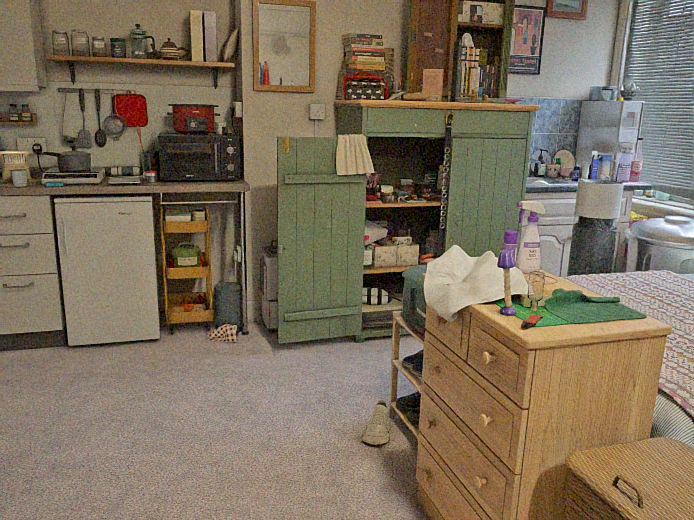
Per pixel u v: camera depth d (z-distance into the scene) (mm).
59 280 3252
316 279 3291
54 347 3343
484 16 3616
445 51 3512
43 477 2186
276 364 3200
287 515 2019
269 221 3691
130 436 2472
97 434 2480
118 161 3611
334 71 3576
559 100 4388
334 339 3566
